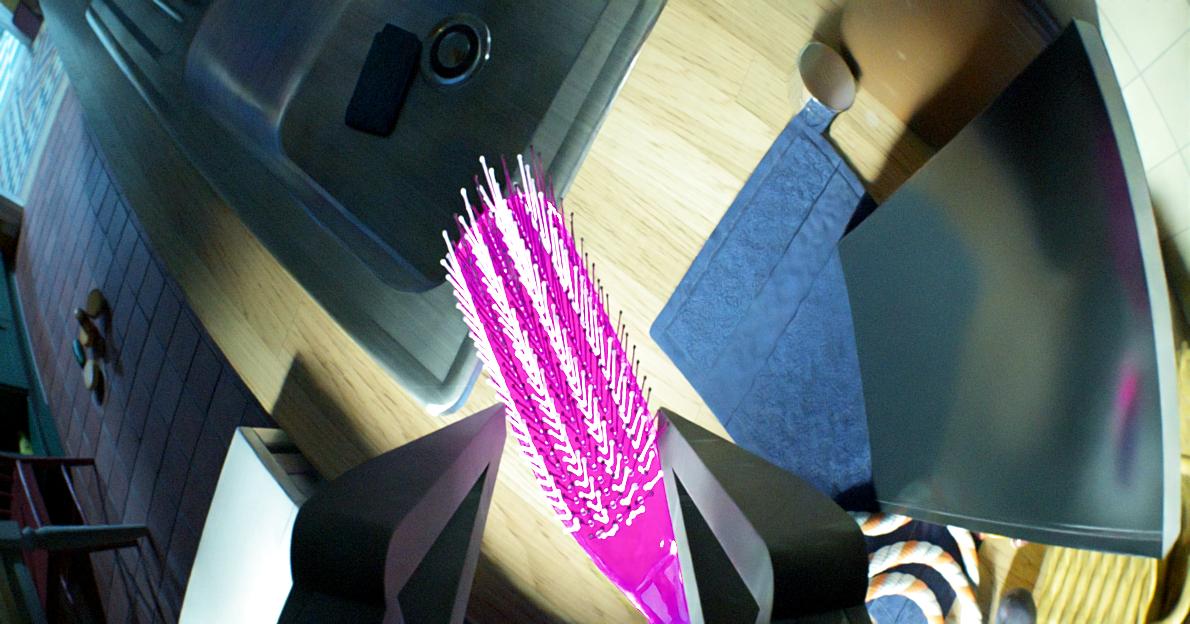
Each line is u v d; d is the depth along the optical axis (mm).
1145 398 72
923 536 259
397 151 501
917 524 261
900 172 300
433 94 510
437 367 290
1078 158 95
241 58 426
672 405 284
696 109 311
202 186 323
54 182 1451
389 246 485
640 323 292
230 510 250
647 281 295
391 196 494
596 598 269
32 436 1067
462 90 509
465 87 509
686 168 305
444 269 479
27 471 799
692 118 310
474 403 288
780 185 297
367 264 304
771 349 282
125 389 1248
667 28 321
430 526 85
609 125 311
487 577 273
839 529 71
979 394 164
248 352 299
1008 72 196
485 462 123
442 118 505
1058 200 108
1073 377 107
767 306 286
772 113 309
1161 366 66
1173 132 192
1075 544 102
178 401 1233
